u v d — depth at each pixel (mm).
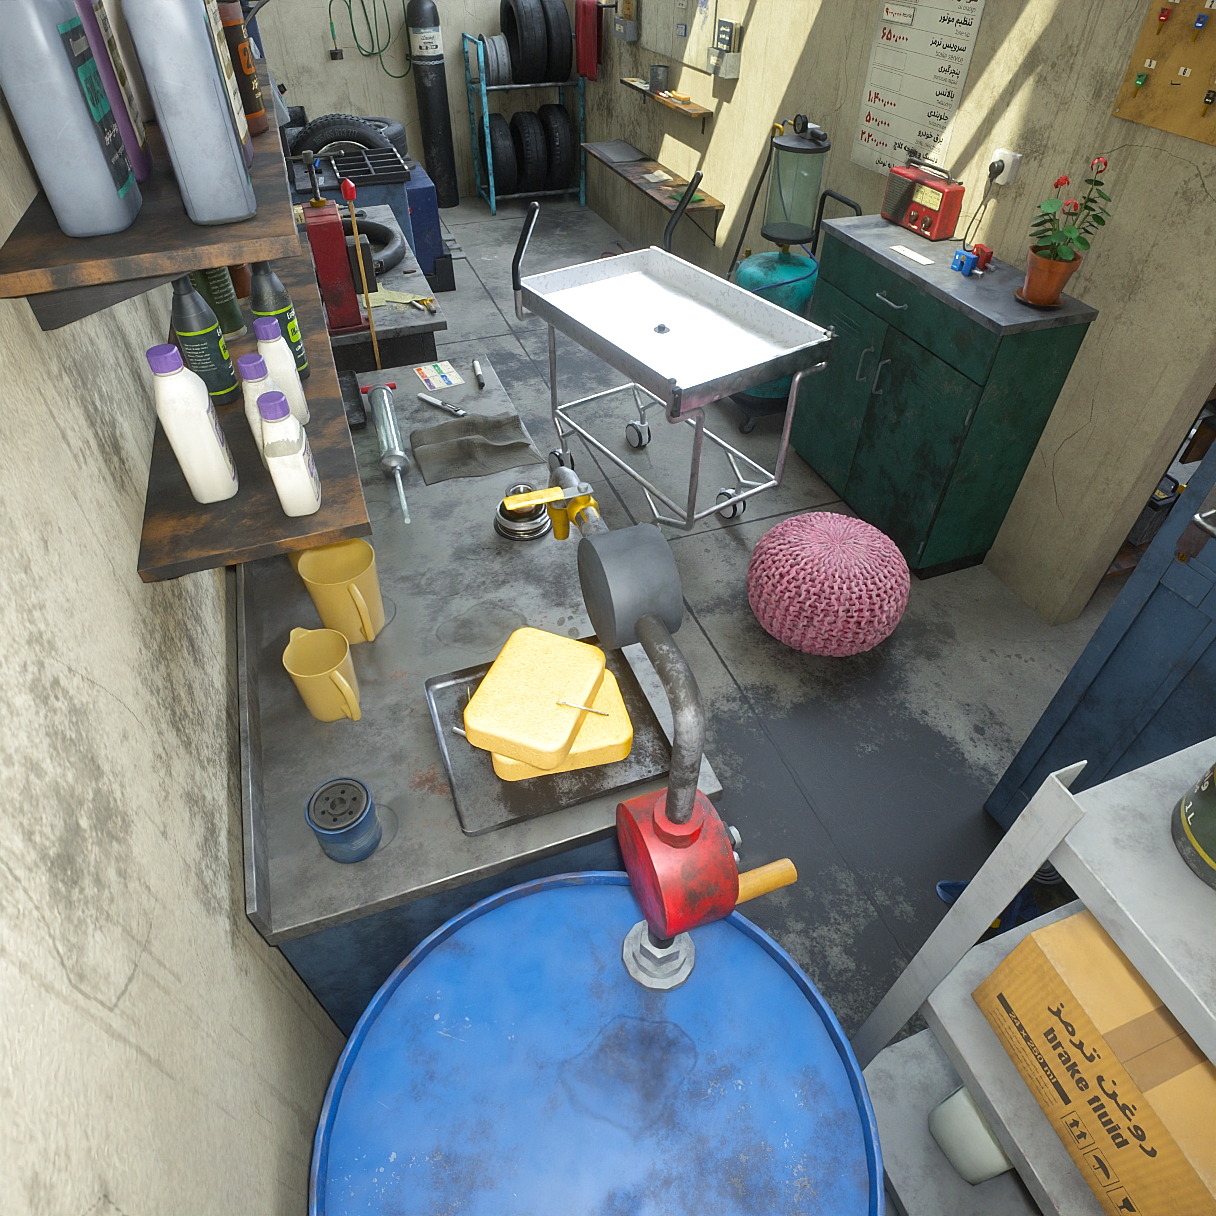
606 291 2750
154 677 796
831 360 2364
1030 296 2079
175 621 918
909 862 1905
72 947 498
